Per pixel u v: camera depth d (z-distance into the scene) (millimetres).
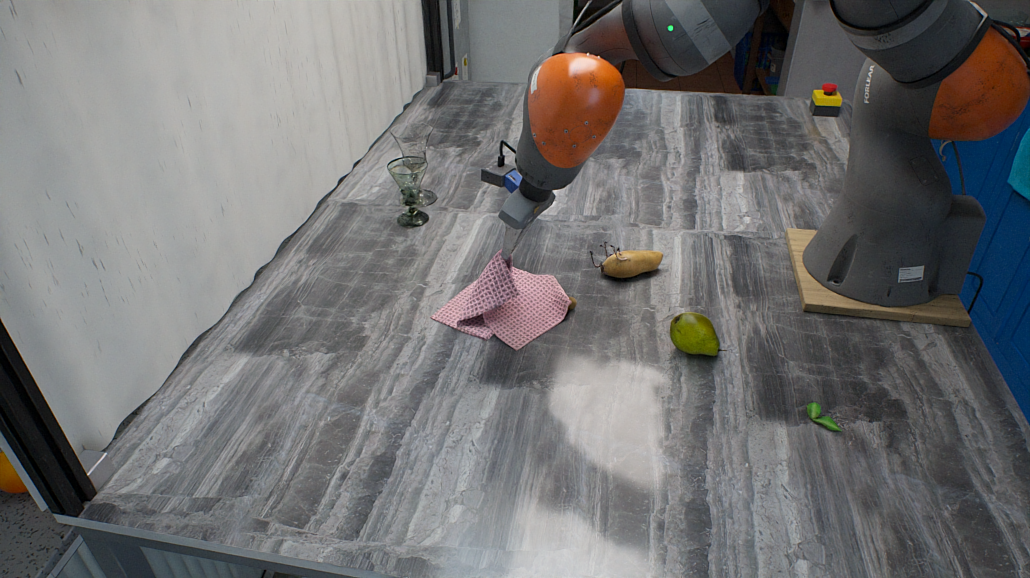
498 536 865
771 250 1399
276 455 978
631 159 1763
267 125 1345
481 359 1140
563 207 1561
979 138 1052
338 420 1032
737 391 1069
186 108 1105
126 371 1028
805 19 3032
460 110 2062
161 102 1035
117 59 948
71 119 878
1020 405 2249
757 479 931
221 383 1102
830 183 1636
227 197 1227
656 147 1821
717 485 923
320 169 1590
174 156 1076
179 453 984
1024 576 809
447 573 824
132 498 921
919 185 1135
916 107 1042
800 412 1030
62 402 919
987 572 814
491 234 1468
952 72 960
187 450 989
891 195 1146
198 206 1150
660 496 910
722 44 870
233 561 901
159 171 1051
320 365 1134
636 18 881
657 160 1755
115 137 966
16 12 787
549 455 970
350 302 1276
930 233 1165
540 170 1002
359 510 900
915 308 1204
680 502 902
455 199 1600
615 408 1043
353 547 855
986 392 1058
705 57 881
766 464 951
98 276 950
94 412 967
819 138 1852
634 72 5138
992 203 2496
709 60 892
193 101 1114
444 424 1022
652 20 862
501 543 857
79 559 1057
